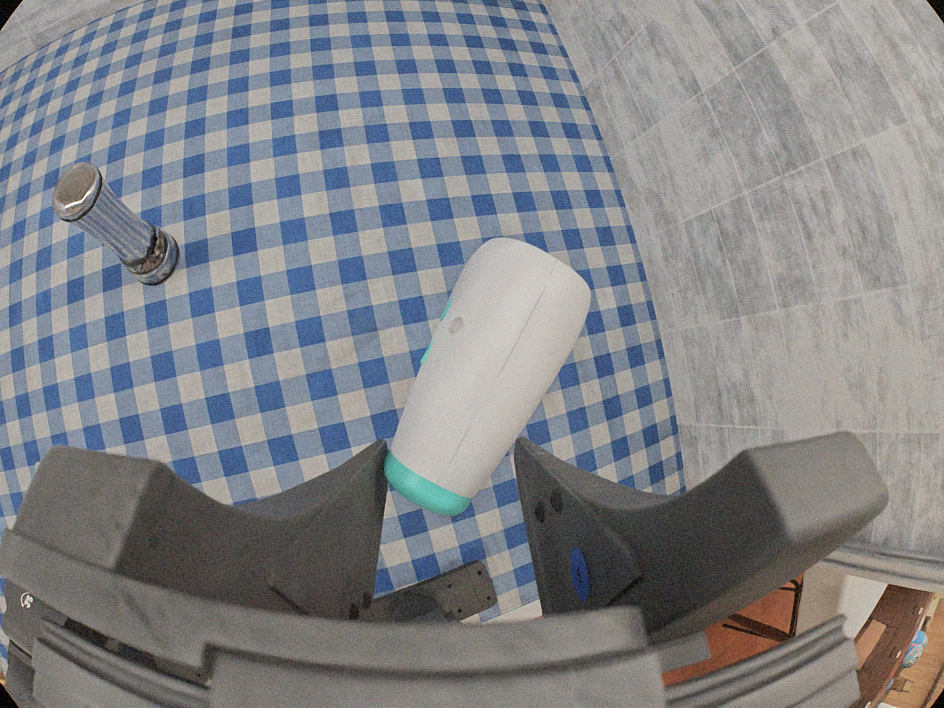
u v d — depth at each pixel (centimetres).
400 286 47.5
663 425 58.5
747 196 39.4
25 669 9.8
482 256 12.9
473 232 51.0
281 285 43.2
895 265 24.4
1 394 28.6
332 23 46.8
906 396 25.1
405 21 50.5
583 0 50.9
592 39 53.1
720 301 47.5
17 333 30.3
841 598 85.8
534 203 54.2
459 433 11.0
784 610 183.9
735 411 48.2
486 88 53.7
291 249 43.7
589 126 59.1
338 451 43.8
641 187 55.4
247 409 40.9
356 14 48.0
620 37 47.9
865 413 30.1
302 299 43.8
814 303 34.6
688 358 54.9
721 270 46.1
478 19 54.7
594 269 56.4
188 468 38.0
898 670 117.3
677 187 49.1
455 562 46.9
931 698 75.7
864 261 27.7
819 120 27.4
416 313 47.9
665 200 51.8
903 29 13.2
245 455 40.4
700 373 53.3
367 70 48.1
